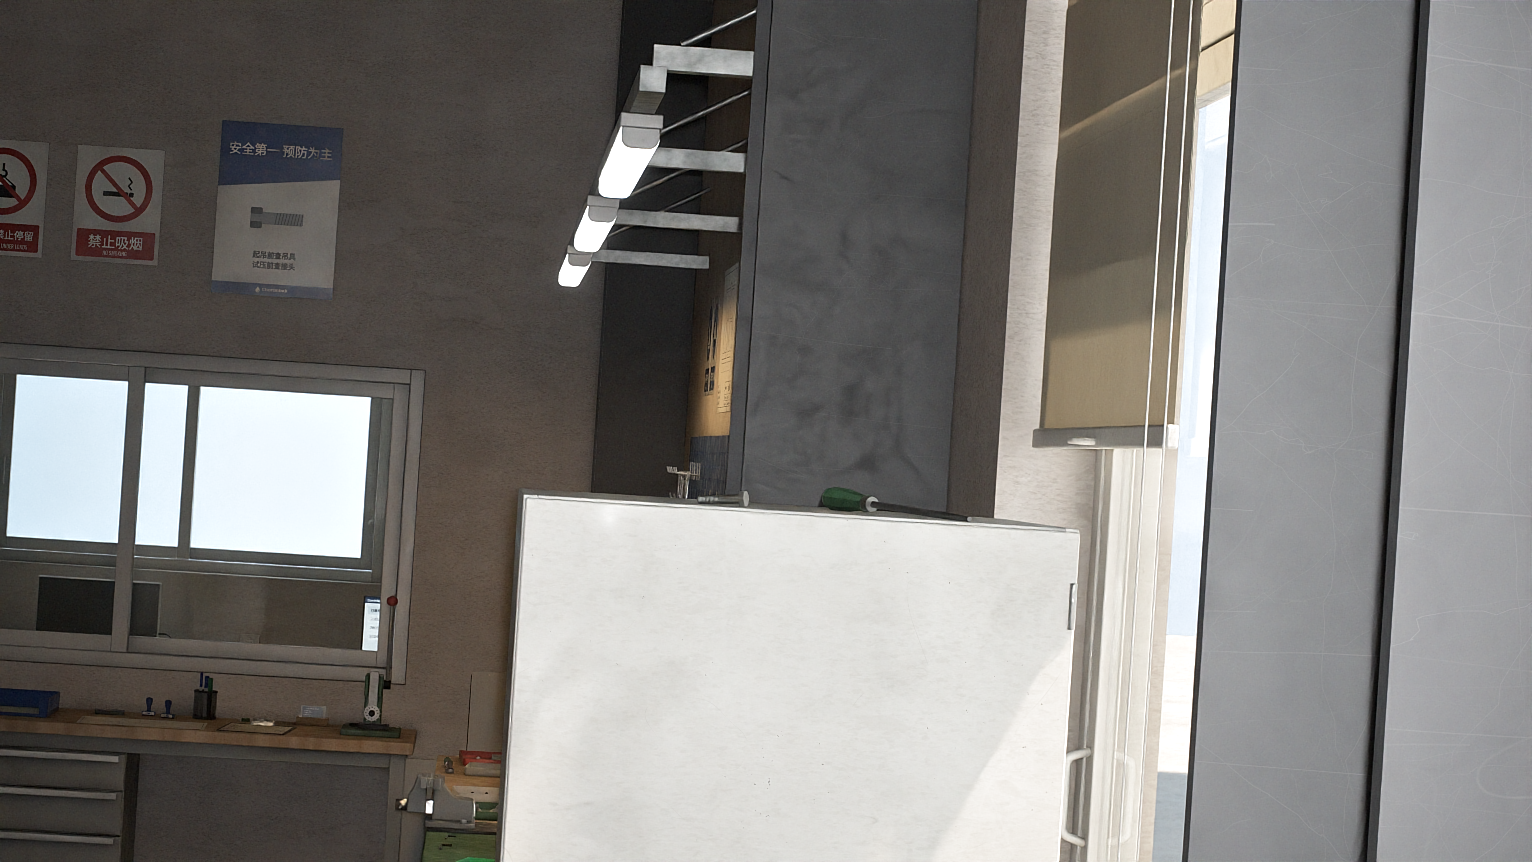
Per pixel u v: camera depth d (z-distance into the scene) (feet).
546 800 12.570
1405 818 4.835
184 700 41.029
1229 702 6.093
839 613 12.652
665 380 40.353
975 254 16.808
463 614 41.280
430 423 41.256
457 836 30.191
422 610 41.244
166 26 41.033
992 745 12.693
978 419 16.339
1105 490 15.445
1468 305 4.843
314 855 41.139
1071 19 15.406
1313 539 6.105
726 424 33.565
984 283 16.433
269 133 41.114
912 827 12.670
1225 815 6.092
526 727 12.565
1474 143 4.845
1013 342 15.647
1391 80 6.117
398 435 41.443
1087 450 15.672
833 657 12.650
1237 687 6.094
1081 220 14.772
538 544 12.570
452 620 41.270
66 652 40.990
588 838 12.581
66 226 40.938
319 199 41.157
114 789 39.044
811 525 12.645
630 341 40.323
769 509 12.782
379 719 40.239
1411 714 4.836
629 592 12.594
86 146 40.951
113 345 40.976
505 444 41.323
